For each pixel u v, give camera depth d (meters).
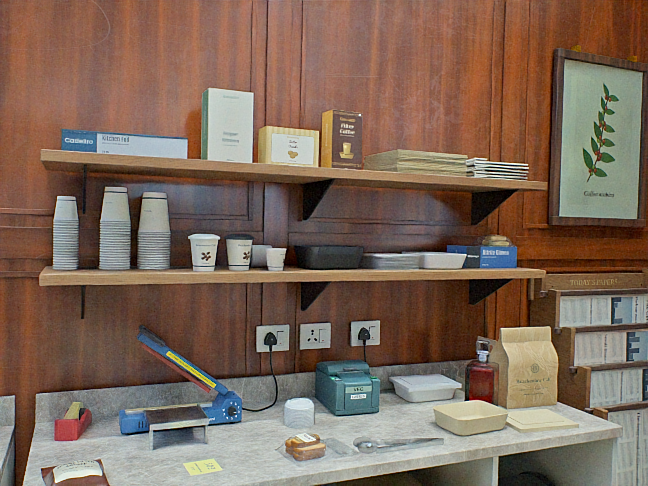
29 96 1.656
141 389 1.763
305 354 2.004
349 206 2.048
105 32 1.726
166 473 1.344
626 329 2.344
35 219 1.672
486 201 2.148
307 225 1.990
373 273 1.764
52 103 1.679
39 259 1.680
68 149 1.485
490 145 2.262
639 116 2.535
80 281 1.453
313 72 1.980
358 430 1.658
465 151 2.226
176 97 1.810
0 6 1.621
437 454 1.496
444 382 1.986
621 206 2.512
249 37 1.892
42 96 1.668
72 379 1.724
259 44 1.905
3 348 1.652
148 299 1.799
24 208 1.661
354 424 1.708
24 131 1.654
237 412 1.688
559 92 2.340
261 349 1.923
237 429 1.644
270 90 1.914
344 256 1.804
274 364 1.952
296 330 1.982
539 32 2.342
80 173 1.713
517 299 2.345
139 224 1.658
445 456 1.504
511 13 2.274
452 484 1.757
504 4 2.270
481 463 1.633
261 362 1.934
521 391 1.892
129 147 1.533
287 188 1.948
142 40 1.767
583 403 2.104
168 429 1.631
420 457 1.476
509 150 2.292
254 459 1.436
